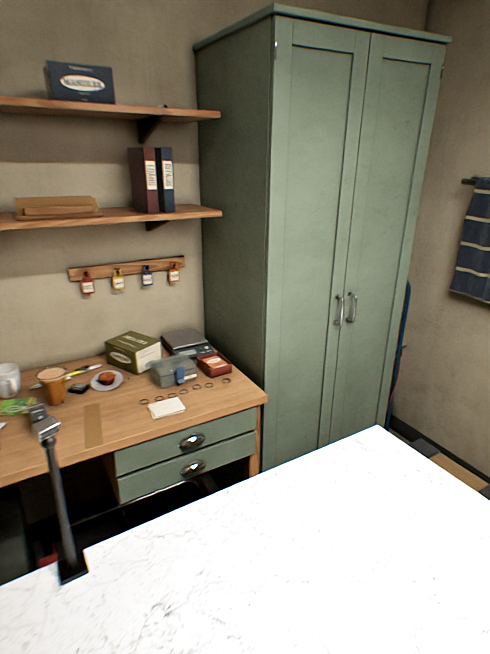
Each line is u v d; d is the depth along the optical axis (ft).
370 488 3.960
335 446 4.520
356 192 4.960
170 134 5.444
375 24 4.314
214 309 6.184
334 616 2.876
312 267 5.043
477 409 7.223
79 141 4.968
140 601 2.962
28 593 3.021
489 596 3.026
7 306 5.172
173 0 4.977
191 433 4.642
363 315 5.777
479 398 7.152
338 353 5.744
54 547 5.887
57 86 4.016
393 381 8.393
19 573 4.540
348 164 4.767
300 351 5.411
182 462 4.716
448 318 7.381
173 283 6.153
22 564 4.636
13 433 4.273
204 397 4.909
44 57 4.558
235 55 4.487
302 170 4.524
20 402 4.579
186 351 5.840
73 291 5.493
